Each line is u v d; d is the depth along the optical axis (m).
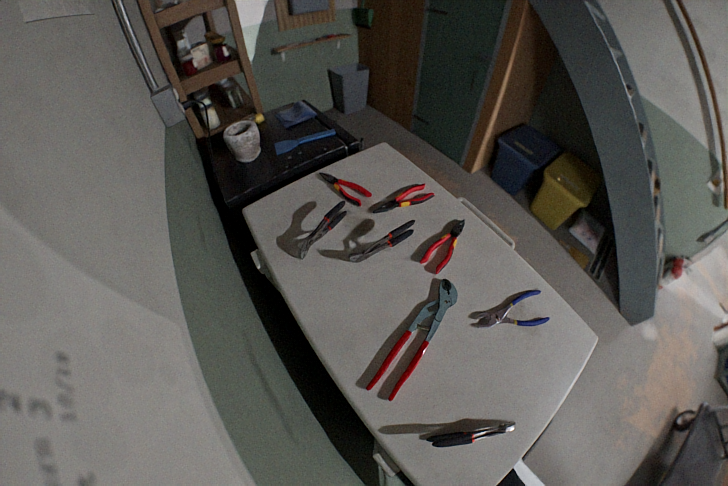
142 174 0.270
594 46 0.773
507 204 1.862
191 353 0.200
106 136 0.188
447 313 0.512
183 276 0.280
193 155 0.756
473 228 0.646
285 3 1.529
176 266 0.272
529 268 0.576
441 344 0.473
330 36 1.912
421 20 1.515
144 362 0.125
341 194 0.699
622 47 1.029
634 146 0.859
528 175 1.688
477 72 1.450
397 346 0.459
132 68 0.326
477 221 0.661
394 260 0.586
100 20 0.180
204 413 0.155
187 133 0.798
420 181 0.746
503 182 1.922
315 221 0.649
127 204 0.203
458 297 0.533
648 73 0.969
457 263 0.584
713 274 1.418
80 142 0.133
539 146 1.710
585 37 0.782
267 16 1.544
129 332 0.126
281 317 0.903
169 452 0.092
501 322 0.491
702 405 0.576
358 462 0.459
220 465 0.124
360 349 0.466
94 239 0.128
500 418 0.380
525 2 0.903
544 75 1.626
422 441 0.364
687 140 0.926
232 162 0.817
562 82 1.608
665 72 0.853
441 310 0.502
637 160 0.876
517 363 0.443
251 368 0.328
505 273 0.568
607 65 0.774
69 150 0.115
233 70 0.895
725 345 0.862
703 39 0.476
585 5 0.676
